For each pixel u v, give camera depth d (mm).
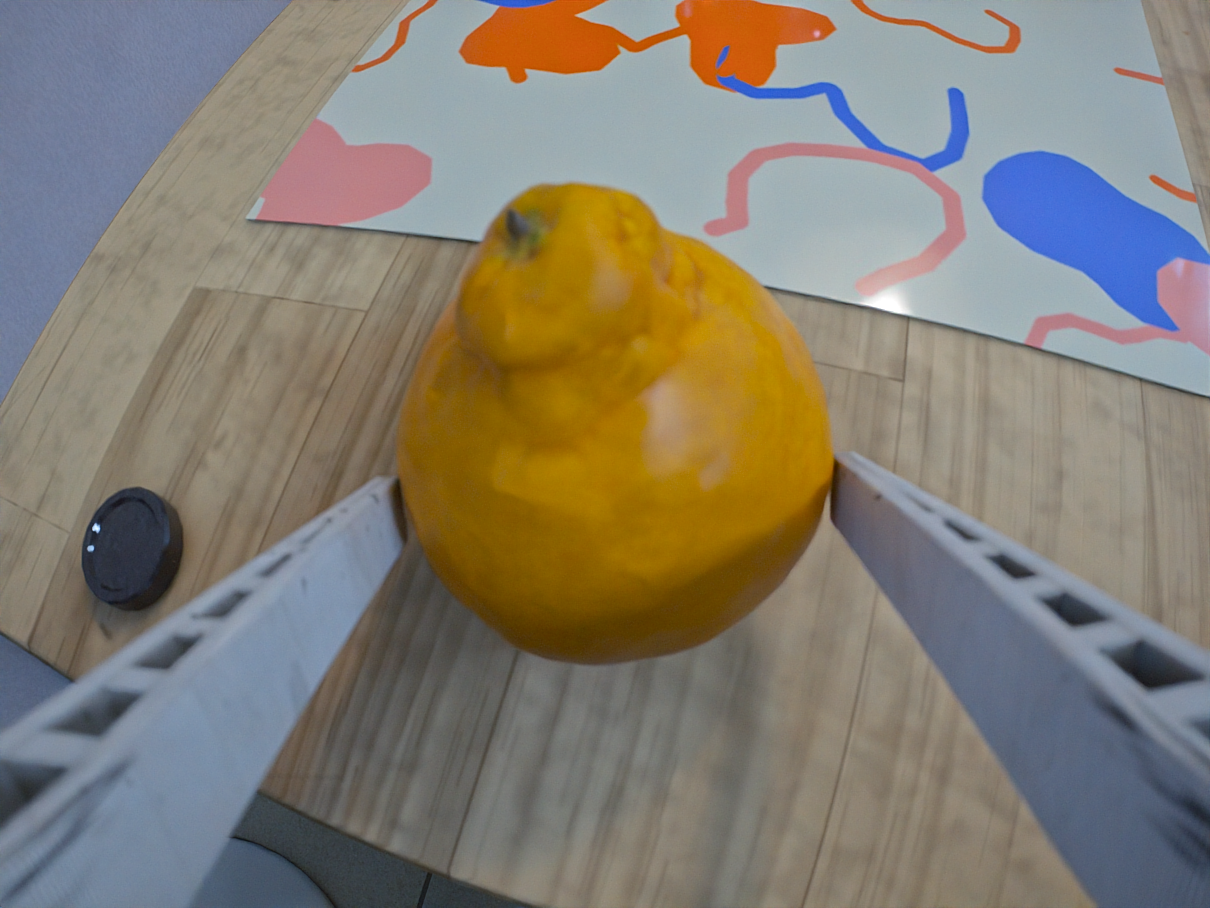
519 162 192
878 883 109
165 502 154
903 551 81
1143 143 176
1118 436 139
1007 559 66
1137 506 132
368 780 128
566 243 74
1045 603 57
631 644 96
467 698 134
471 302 79
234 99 235
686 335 84
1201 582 122
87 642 146
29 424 179
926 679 125
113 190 646
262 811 813
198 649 56
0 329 550
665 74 204
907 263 164
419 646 139
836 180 177
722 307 90
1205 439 136
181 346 182
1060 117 183
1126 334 149
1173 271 155
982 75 194
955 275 161
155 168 224
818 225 171
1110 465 137
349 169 201
